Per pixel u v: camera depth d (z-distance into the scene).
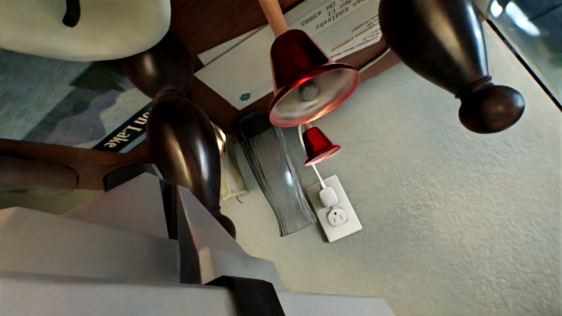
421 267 0.376
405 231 0.390
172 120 0.131
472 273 0.361
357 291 0.387
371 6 0.239
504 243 0.360
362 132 0.435
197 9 0.169
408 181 0.403
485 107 0.110
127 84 0.186
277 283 0.052
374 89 0.446
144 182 0.057
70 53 0.059
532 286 0.343
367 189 0.414
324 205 0.401
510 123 0.109
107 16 0.059
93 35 0.060
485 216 0.371
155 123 0.132
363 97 0.447
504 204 0.369
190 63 0.166
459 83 0.119
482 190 0.379
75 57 0.061
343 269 0.398
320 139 0.320
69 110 0.186
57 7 0.054
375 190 0.411
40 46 0.054
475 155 0.390
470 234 0.371
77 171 0.302
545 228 0.353
